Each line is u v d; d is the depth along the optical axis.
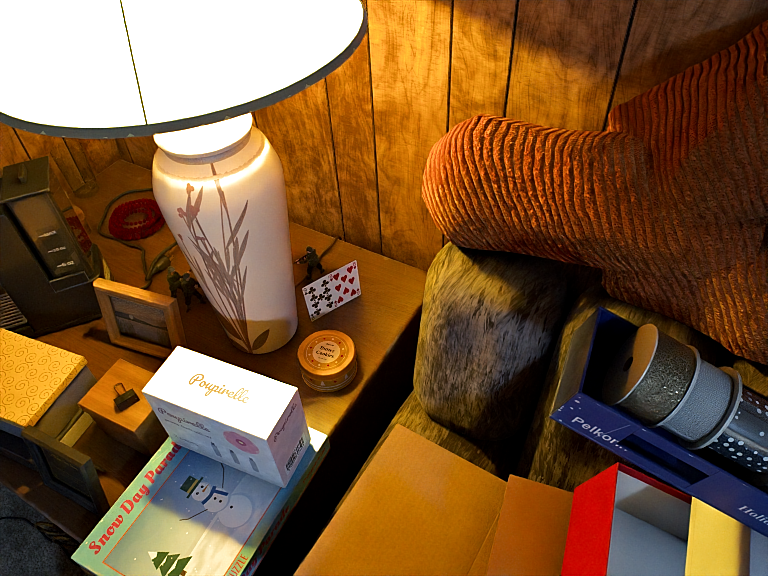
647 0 0.715
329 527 0.732
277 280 0.963
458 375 0.867
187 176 0.784
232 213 0.811
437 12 0.866
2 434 0.941
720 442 0.472
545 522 0.644
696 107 0.620
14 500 1.490
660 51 0.746
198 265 0.899
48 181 0.963
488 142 0.698
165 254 1.249
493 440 0.938
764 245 0.598
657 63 0.758
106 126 0.550
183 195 0.794
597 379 0.528
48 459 0.883
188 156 0.767
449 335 0.830
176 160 0.791
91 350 1.106
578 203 0.657
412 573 0.695
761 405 0.470
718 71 0.637
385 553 0.710
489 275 0.774
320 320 1.136
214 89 0.556
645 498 0.616
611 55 0.781
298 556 1.092
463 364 0.852
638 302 0.713
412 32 0.908
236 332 1.033
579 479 0.844
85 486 0.872
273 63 0.578
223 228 0.825
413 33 0.909
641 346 0.488
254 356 1.083
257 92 0.574
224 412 0.774
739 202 0.584
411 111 1.010
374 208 1.223
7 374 0.927
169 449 0.906
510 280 0.763
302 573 0.695
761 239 0.589
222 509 0.838
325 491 1.100
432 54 0.916
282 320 1.041
